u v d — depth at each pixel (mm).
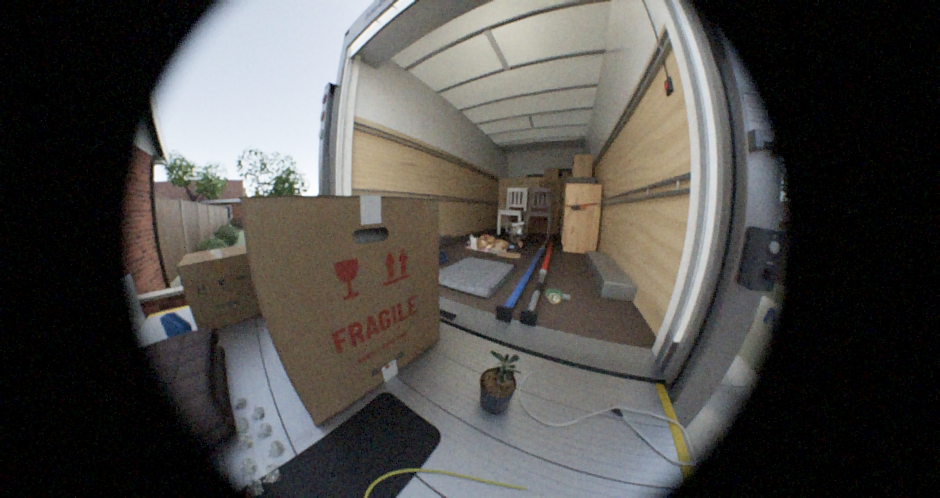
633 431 216
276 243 222
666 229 543
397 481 184
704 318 242
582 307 790
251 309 561
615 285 822
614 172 1321
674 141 450
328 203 287
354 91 1209
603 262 1205
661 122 519
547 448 240
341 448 223
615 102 1105
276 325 220
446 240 2388
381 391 387
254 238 195
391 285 425
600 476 157
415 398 378
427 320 550
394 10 749
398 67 1570
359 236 398
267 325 209
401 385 413
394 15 756
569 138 3358
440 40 1262
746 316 148
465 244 2363
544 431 279
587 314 725
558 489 157
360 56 1156
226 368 296
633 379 364
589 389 362
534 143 3936
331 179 1202
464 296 962
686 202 413
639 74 615
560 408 327
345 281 327
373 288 383
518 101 2277
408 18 851
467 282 1104
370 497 148
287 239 236
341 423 280
